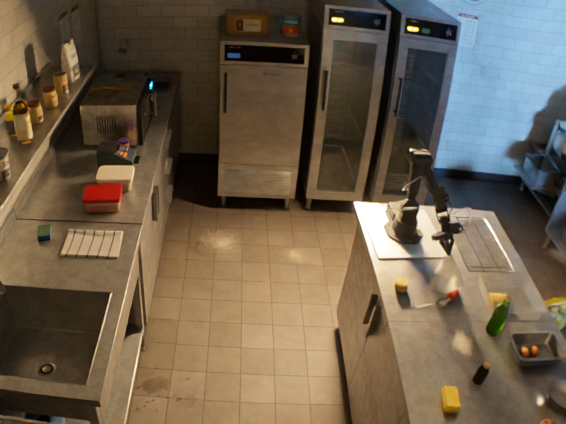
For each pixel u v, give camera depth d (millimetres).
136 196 2815
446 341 1879
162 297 3474
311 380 2857
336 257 3702
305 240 3878
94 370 1900
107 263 2385
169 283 3579
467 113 4103
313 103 3705
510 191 4323
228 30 3461
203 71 4311
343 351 2850
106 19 4128
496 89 3896
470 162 4392
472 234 2416
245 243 3885
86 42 3893
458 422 1573
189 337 3182
